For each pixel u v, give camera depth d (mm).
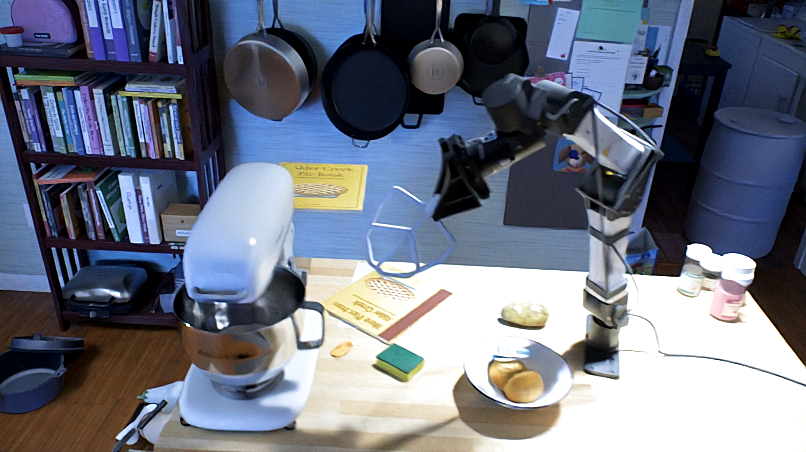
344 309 1441
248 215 1028
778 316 3125
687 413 1209
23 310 2930
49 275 2670
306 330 1324
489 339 1286
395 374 1267
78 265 3001
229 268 973
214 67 2517
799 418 1209
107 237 2627
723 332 1437
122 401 2455
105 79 2453
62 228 2635
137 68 2261
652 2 2871
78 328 2832
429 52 2239
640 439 1147
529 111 930
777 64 4332
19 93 2353
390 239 2873
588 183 1169
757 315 1500
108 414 2394
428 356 1324
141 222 2562
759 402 1243
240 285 983
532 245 2859
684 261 3555
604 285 1247
